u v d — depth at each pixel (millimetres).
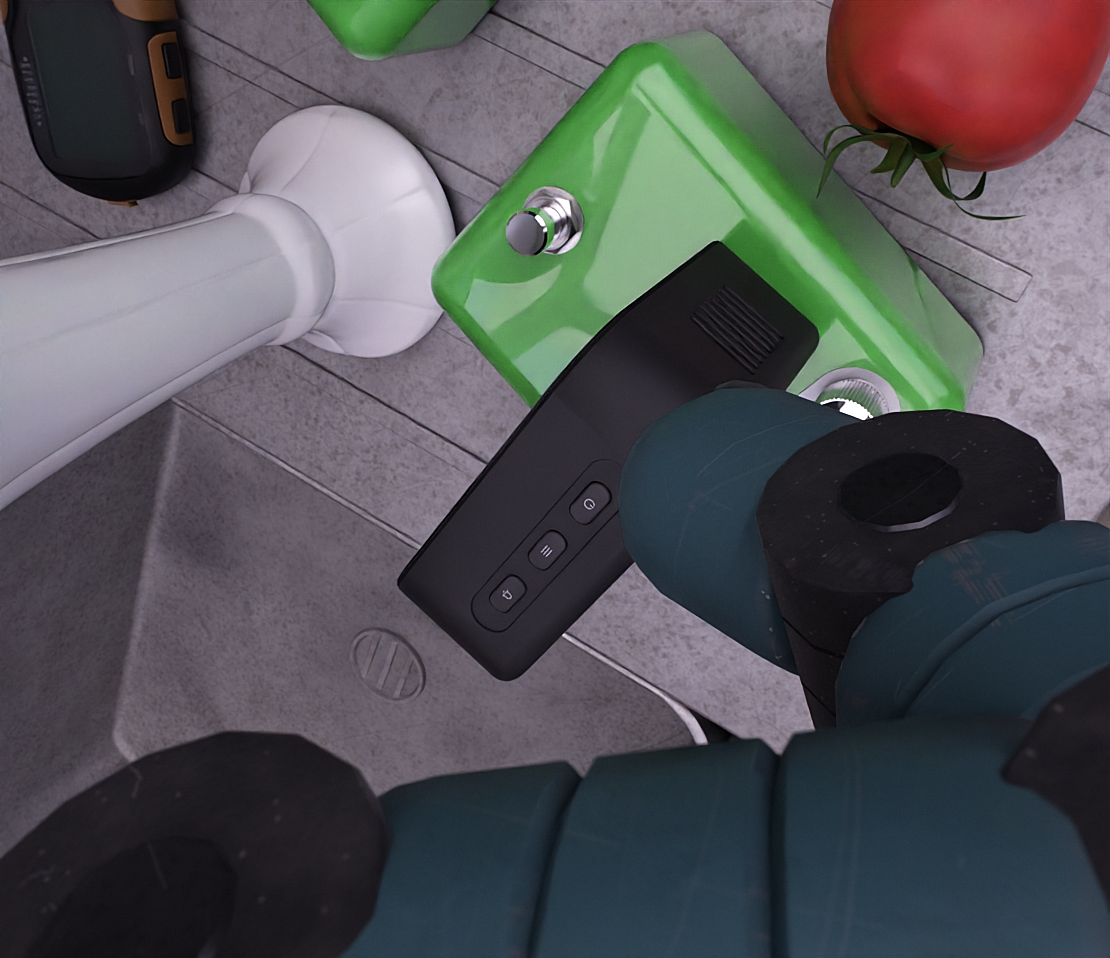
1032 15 224
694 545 139
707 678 391
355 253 341
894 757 54
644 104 269
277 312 317
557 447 214
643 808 56
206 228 304
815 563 117
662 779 58
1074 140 280
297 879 58
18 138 423
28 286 246
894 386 271
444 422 394
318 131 352
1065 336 299
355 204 341
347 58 353
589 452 211
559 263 295
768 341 240
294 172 344
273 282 313
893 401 273
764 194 268
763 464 135
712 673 389
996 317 304
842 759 55
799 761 56
